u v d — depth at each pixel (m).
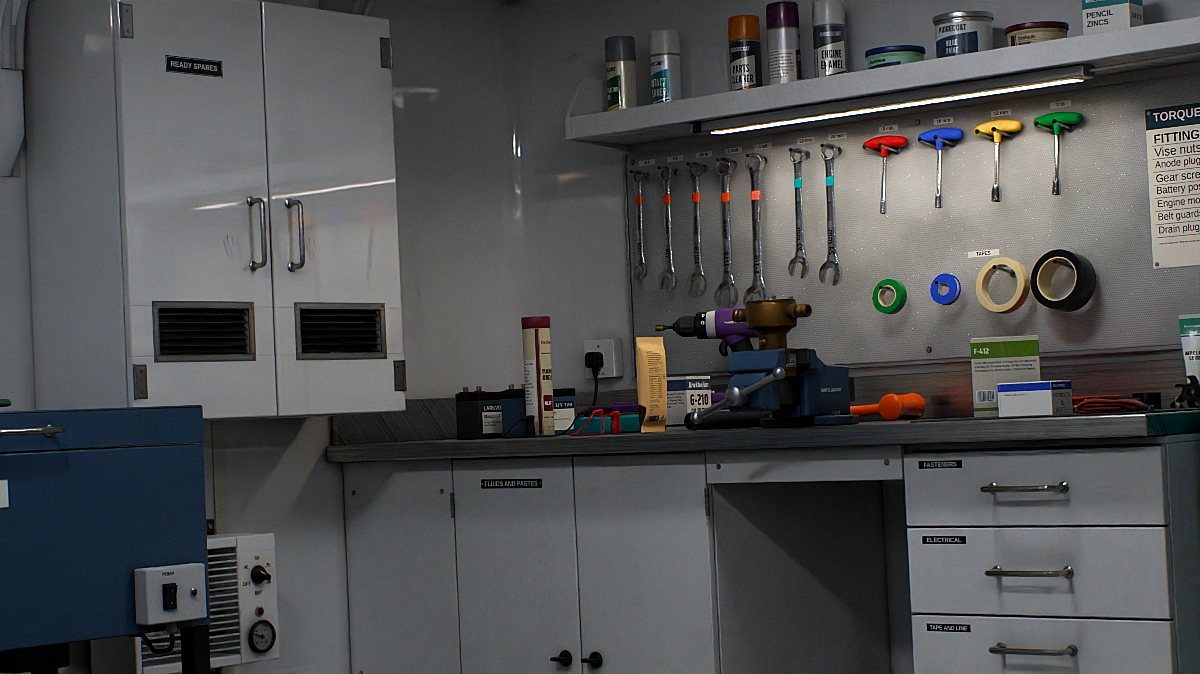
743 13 4.779
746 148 4.751
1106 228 4.211
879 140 4.506
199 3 4.158
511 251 5.168
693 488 4.136
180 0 4.125
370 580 4.689
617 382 5.008
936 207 4.412
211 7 4.179
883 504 4.538
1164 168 4.133
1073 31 4.275
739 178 4.763
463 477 4.515
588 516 4.301
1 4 4.087
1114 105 4.199
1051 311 4.286
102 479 3.631
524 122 5.181
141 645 4.135
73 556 3.580
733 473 4.077
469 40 5.110
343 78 4.417
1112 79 4.222
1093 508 3.610
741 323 4.582
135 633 3.663
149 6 4.071
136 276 4.015
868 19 4.574
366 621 4.697
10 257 4.161
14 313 4.161
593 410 4.753
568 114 4.832
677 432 4.105
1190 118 4.100
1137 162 4.169
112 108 4.028
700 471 4.126
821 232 4.628
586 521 4.304
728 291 4.723
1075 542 3.631
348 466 4.731
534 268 5.165
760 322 3.905
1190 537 3.589
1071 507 3.636
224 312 4.172
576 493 4.321
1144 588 3.553
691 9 4.869
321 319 4.353
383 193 4.481
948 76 4.217
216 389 4.136
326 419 4.721
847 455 3.916
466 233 5.067
